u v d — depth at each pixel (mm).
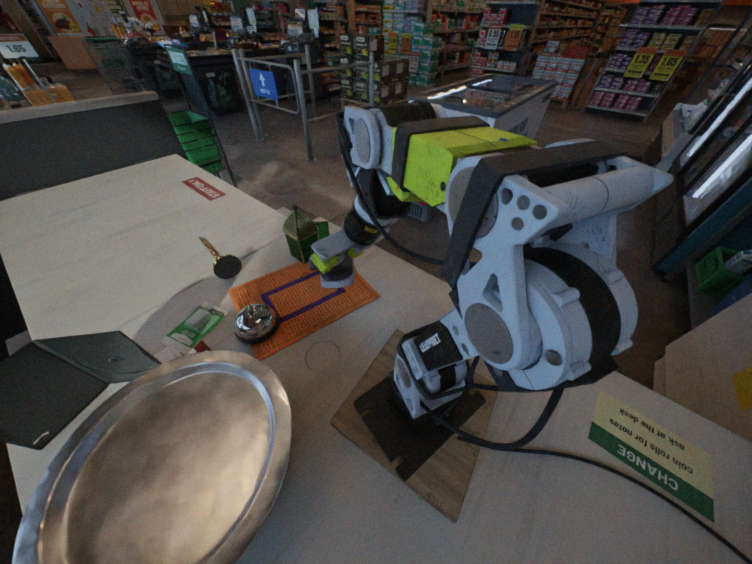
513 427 416
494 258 131
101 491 276
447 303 592
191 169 1057
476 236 137
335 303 581
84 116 922
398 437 383
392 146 207
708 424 424
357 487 359
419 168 181
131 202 869
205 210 844
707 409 897
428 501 341
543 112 3284
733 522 341
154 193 914
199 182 978
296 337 519
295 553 314
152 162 1097
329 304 579
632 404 444
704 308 1500
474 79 3103
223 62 4171
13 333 1033
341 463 378
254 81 3296
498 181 113
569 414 431
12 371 333
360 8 8262
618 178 115
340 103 5155
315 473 369
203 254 692
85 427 305
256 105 3776
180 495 276
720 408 856
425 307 583
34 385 357
